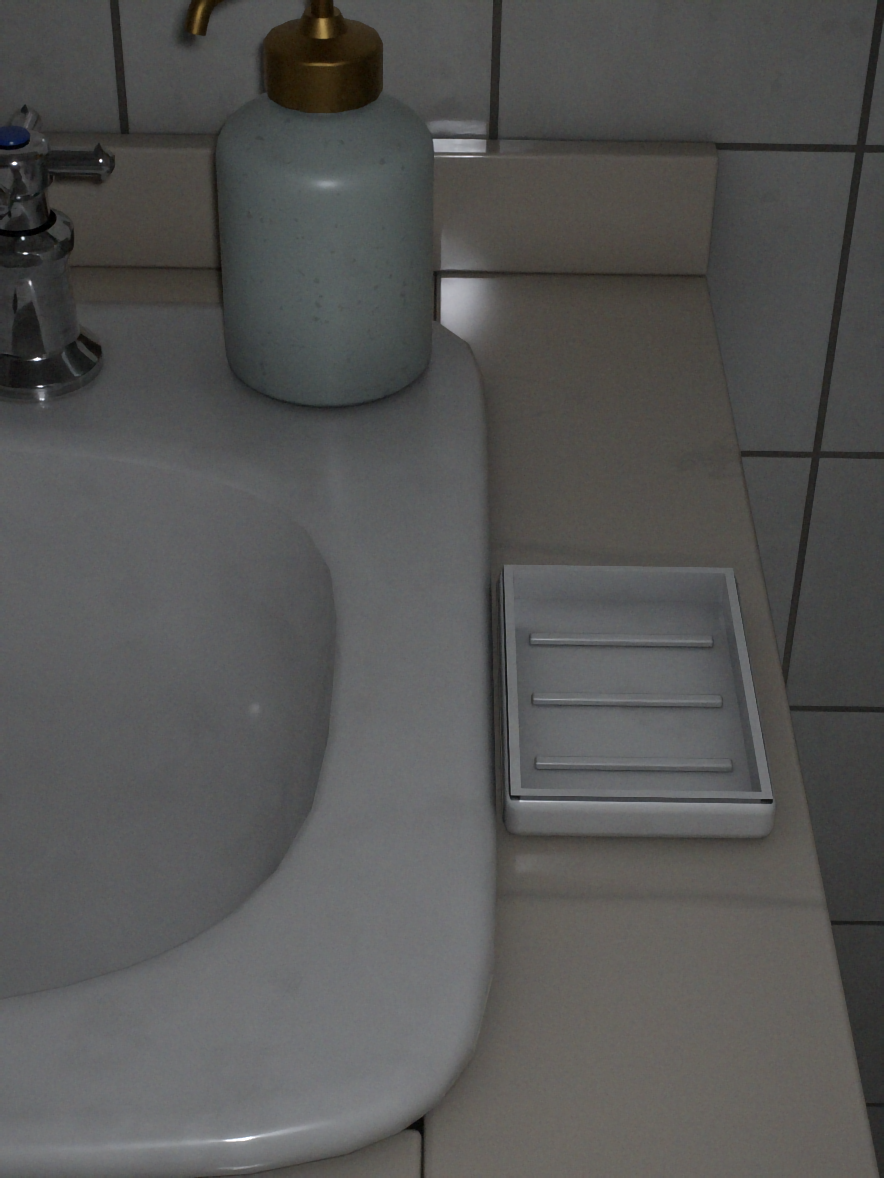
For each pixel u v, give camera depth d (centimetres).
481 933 57.3
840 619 102.8
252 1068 53.5
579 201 87.6
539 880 61.1
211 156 86.4
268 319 76.2
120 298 87.6
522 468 78.0
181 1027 54.5
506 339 85.4
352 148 72.9
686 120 87.2
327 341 76.1
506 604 68.7
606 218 88.0
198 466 75.3
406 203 74.3
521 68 85.9
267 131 73.5
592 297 88.2
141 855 77.9
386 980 55.9
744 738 65.3
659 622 70.0
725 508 76.2
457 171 86.8
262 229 74.1
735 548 74.2
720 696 66.6
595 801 62.0
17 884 77.2
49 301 77.3
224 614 77.5
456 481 74.4
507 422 80.5
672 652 68.8
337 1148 52.6
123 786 80.3
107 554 78.0
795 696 105.8
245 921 57.6
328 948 56.8
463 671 66.1
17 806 80.1
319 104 72.6
